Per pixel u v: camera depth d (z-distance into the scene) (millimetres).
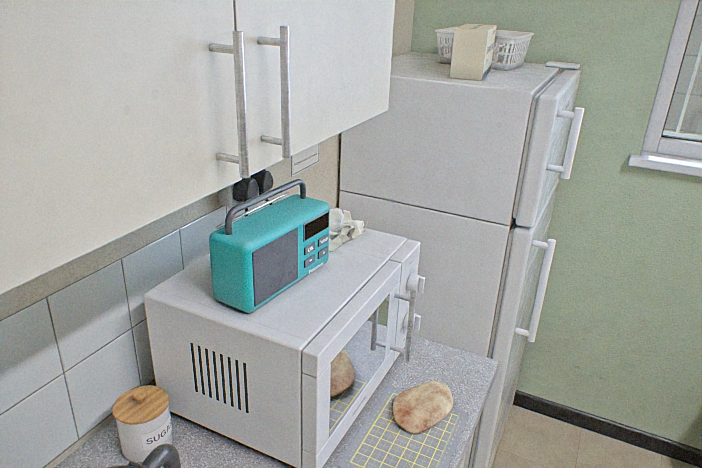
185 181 641
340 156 1754
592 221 2028
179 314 955
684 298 1983
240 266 885
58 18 458
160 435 979
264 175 1255
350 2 902
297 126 838
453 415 1110
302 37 796
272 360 891
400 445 1035
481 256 1624
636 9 1733
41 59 453
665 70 1812
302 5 779
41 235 488
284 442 954
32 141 462
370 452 1017
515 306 1636
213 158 677
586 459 2192
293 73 796
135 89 546
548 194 1719
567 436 2300
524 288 1681
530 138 1445
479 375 1228
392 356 1212
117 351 1059
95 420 1047
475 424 1122
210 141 665
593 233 2043
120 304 1039
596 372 2238
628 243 2000
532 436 2293
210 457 997
